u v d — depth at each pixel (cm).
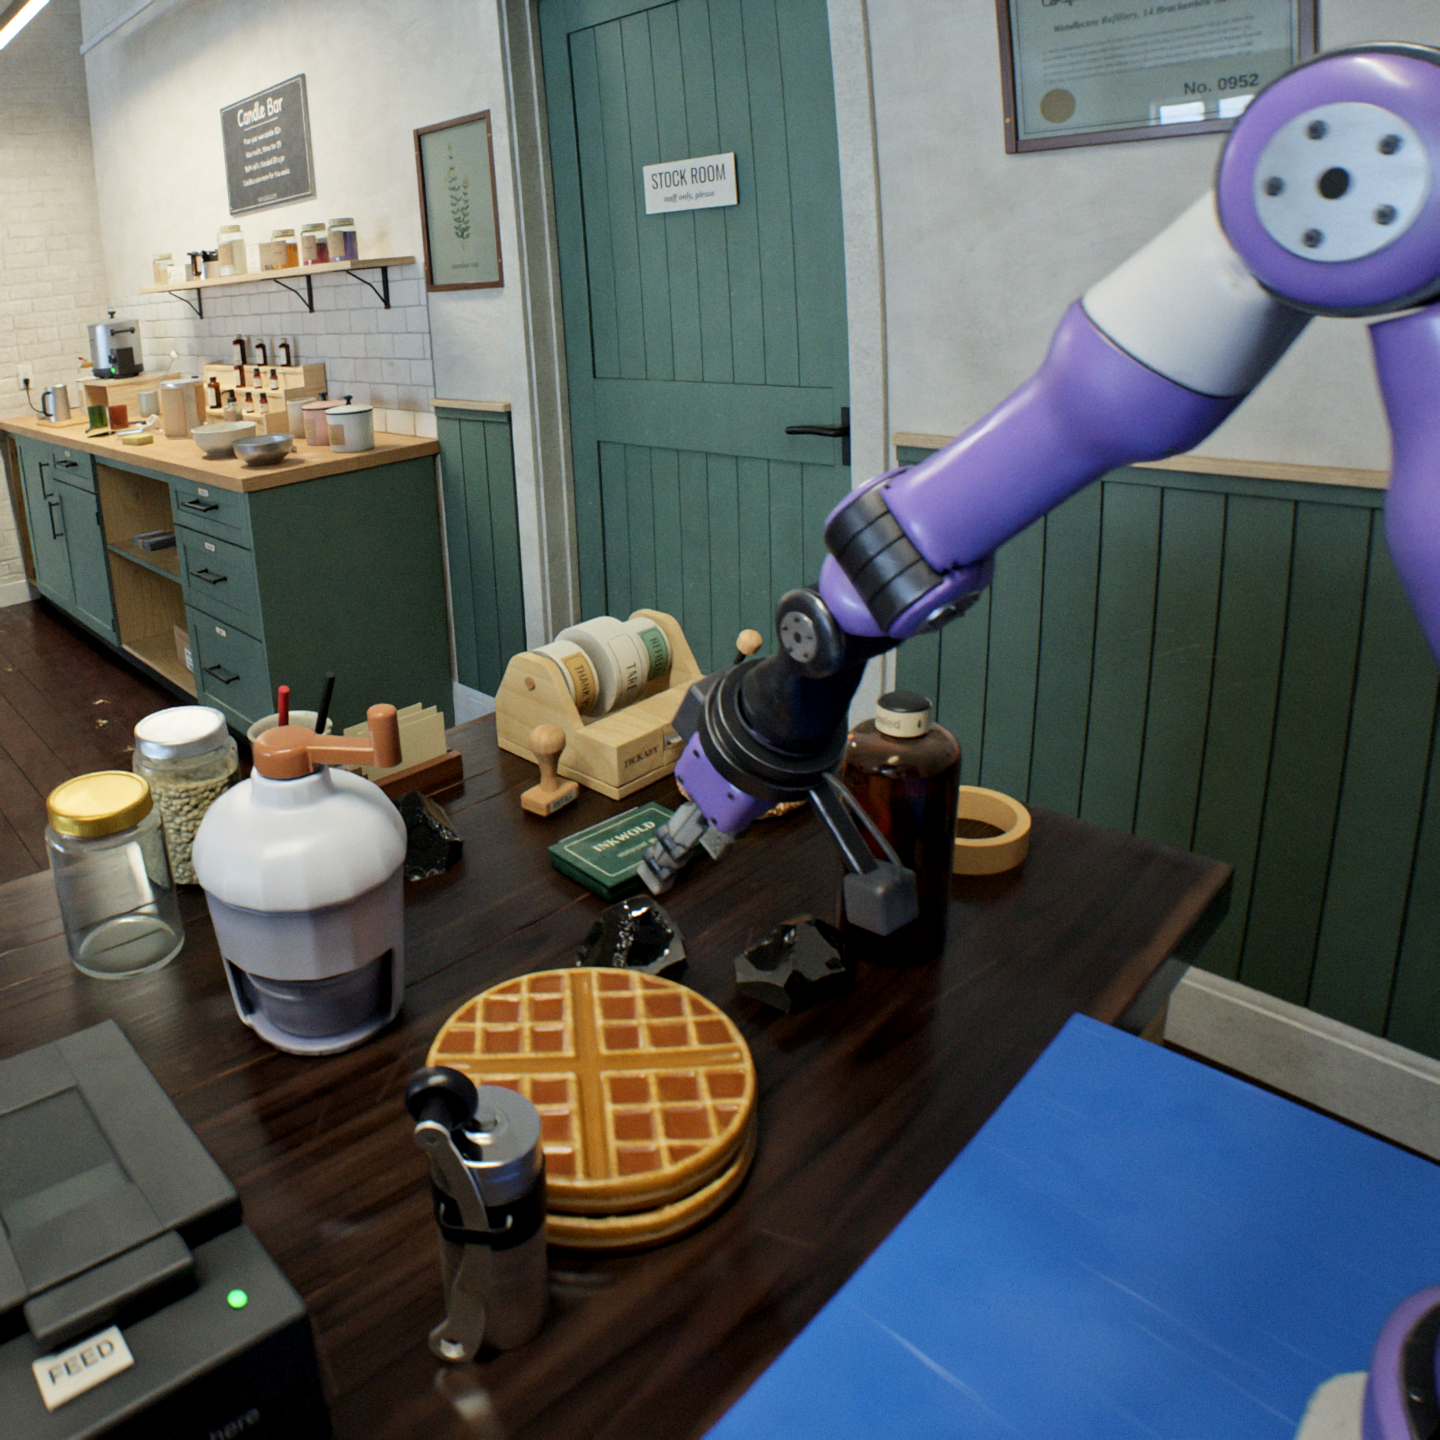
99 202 510.6
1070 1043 47.6
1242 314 23.9
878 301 184.8
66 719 355.3
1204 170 136.4
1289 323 24.6
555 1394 37.1
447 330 296.8
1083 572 160.6
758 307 222.1
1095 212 150.9
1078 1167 40.3
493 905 74.5
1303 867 136.0
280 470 280.7
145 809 69.6
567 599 282.6
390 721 58.1
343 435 298.9
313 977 57.2
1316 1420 26.0
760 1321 39.1
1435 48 19.4
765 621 233.8
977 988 57.9
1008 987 57.4
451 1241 37.8
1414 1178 36.9
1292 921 137.8
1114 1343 32.7
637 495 261.4
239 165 380.5
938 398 179.7
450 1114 38.1
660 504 255.4
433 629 314.5
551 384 272.8
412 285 305.5
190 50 402.3
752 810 47.3
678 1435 34.8
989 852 69.0
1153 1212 37.5
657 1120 47.3
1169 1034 154.1
